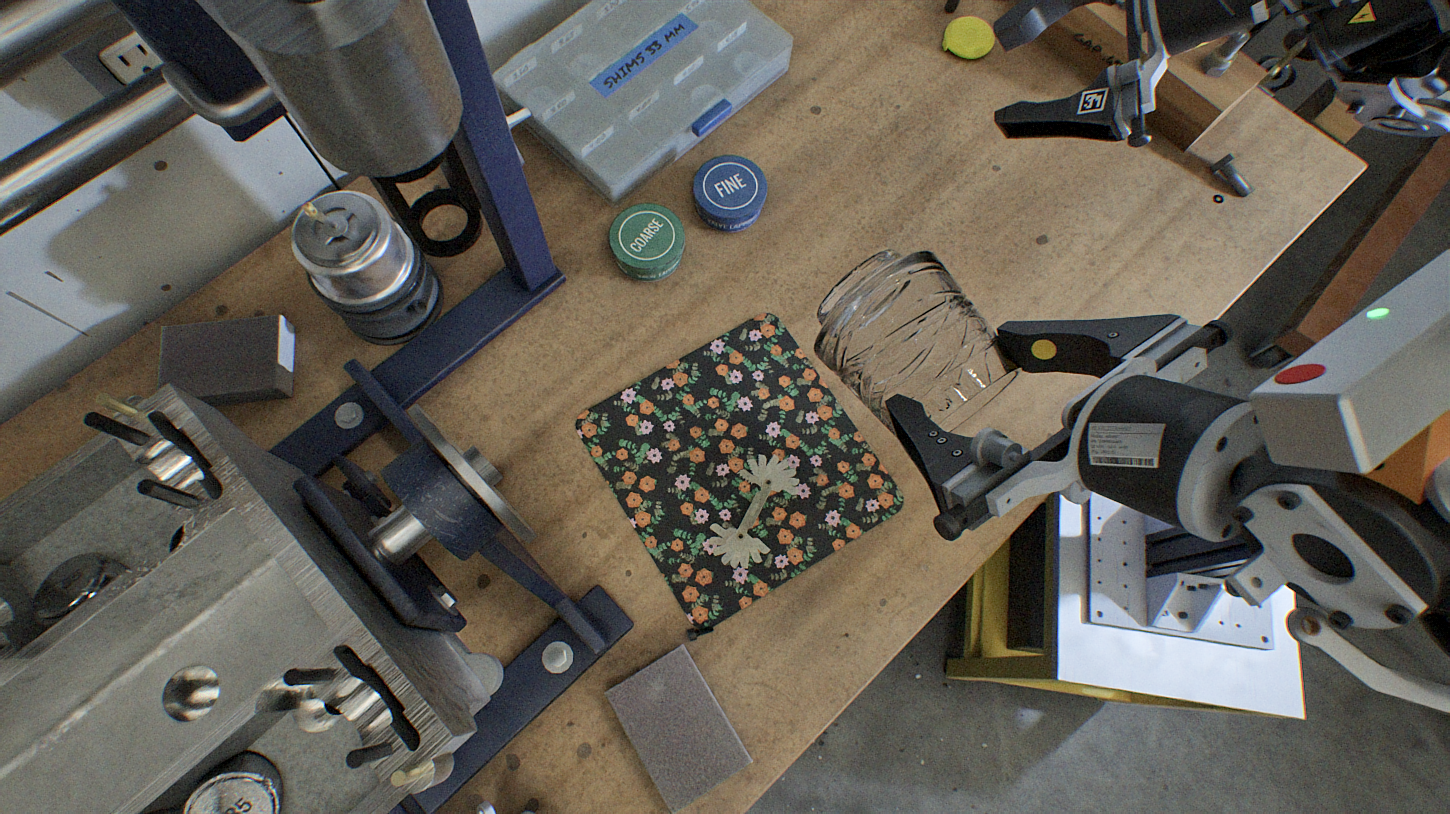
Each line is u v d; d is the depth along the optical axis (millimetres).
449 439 429
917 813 1389
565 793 569
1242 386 1636
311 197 718
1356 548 239
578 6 781
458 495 394
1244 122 748
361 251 566
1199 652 1017
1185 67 699
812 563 618
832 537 625
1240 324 1678
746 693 591
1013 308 688
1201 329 362
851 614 609
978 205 719
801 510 631
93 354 676
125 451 375
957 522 326
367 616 353
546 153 731
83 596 352
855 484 638
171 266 665
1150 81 495
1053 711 1442
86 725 372
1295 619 268
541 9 749
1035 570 1268
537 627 604
